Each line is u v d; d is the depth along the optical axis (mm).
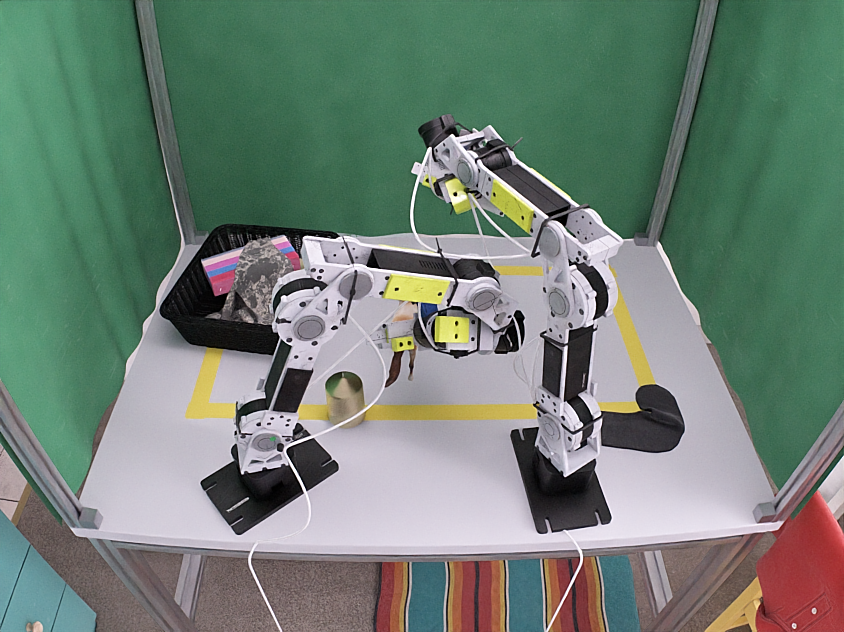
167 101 1290
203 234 1522
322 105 1344
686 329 1323
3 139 749
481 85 1323
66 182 945
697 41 1203
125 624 1470
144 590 1092
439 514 973
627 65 1286
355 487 1008
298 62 1267
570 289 777
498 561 1666
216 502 962
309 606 1560
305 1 1180
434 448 1074
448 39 1246
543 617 1542
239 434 878
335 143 1412
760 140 1066
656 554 1454
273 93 1314
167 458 1035
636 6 1196
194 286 1329
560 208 801
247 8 1184
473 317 893
